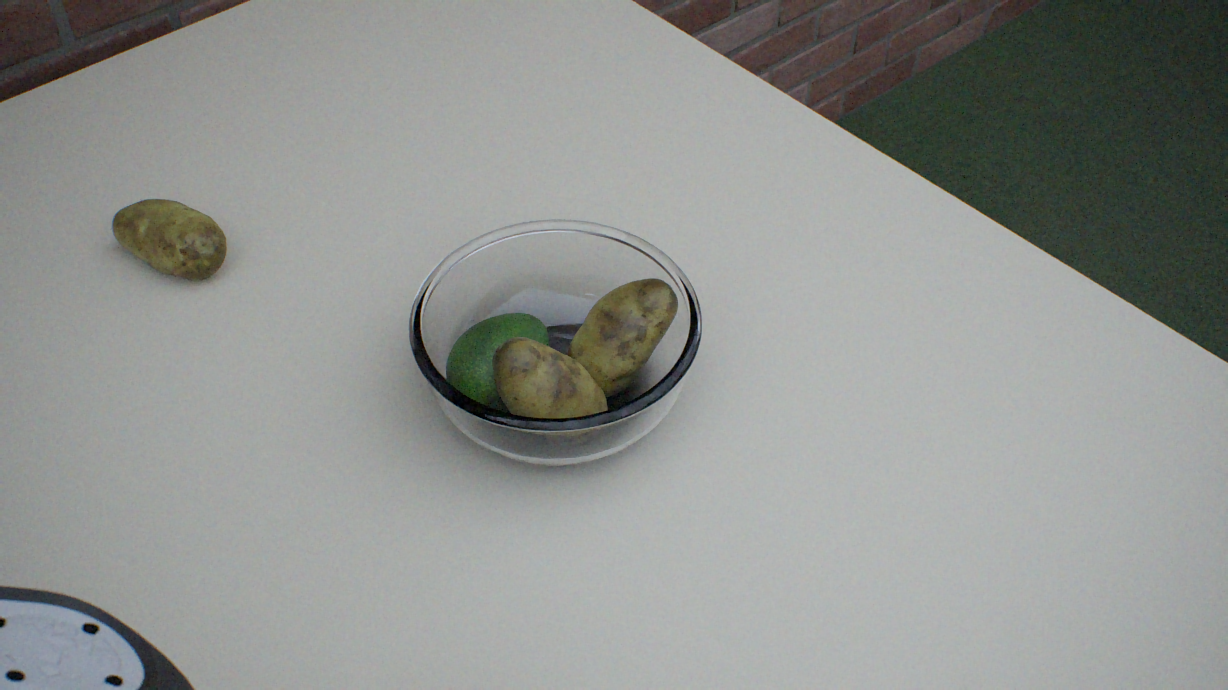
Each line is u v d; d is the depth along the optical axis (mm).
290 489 874
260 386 939
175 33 1258
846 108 2427
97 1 1280
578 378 858
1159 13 2707
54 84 1198
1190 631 802
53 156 1124
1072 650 792
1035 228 2229
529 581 824
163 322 984
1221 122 2444
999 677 779
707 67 1223
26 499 867
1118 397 936
